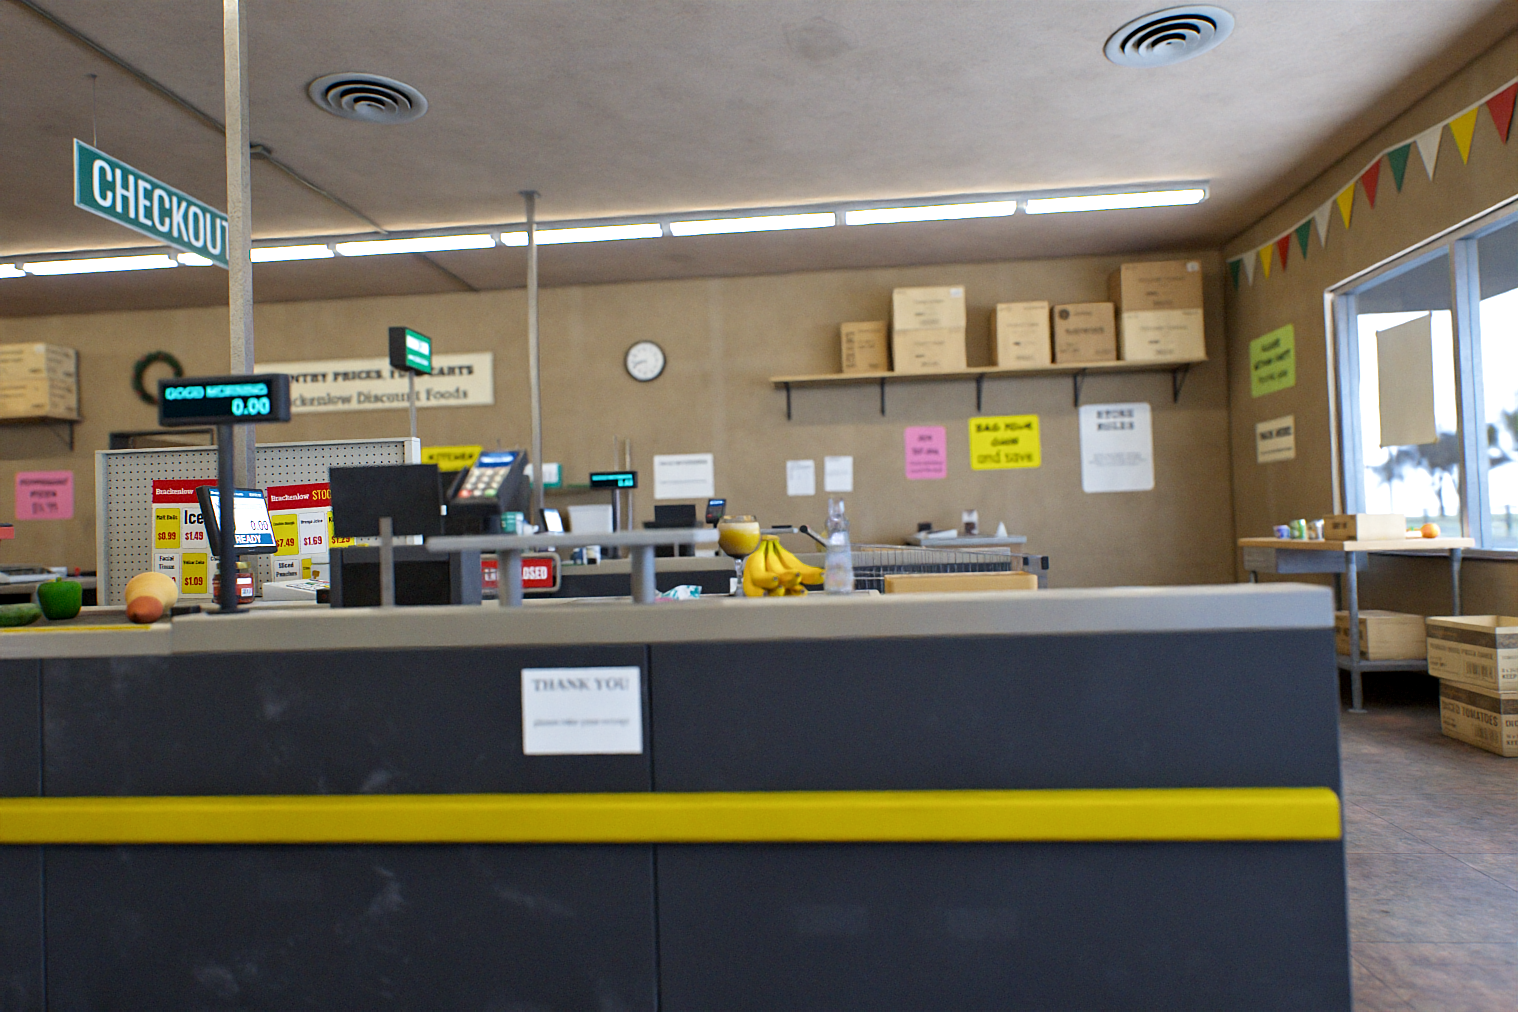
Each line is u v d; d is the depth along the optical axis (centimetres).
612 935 159.9
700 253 746.5
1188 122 528.5
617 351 822.2
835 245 737.1
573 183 589.7
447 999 162.3
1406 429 549.7
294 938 165.0
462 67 440.5
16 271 706.0
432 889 162.9
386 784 164.1
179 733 167.8
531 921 161.2
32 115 474.3
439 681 163.6
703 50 432.2
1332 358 615.1
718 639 159.4
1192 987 151.2
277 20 395.9
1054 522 785.2
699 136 525.9
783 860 157.6
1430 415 526.9
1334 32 434.5
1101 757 153.2
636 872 159.8
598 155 547.6
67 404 852.6
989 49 439.8
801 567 204.0
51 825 166.6
